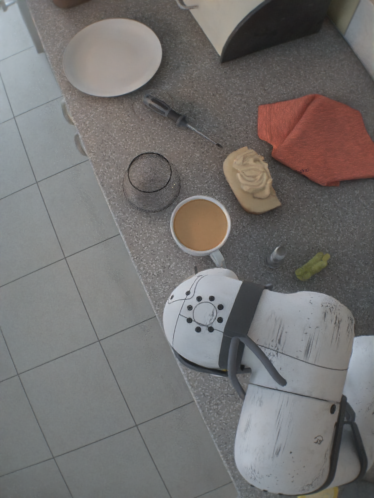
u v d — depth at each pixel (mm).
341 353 364
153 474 1585
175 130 882
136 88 880
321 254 778
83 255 1761
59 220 1791
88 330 1700
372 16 806
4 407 1633
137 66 908
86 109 893
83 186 1822
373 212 848
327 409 354
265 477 346
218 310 382
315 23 897
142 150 873
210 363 405
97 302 1723
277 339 366
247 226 841
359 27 865
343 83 910
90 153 872
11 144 1864
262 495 737
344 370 368
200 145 875
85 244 1771
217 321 378
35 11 953
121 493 1568
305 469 344
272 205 817
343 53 928
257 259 828
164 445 1609
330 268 824
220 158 869
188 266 825
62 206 1804
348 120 879
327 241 835
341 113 880
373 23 815
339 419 387
